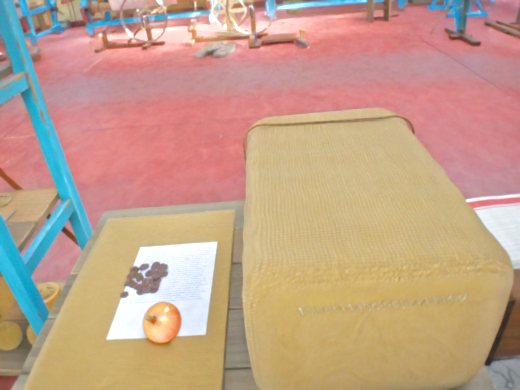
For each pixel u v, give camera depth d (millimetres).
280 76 3765
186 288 945
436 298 547
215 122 2942
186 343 814
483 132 2422
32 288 960
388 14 5475
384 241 580
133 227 1173
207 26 6411
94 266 1041
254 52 4654
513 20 5157
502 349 949
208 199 2057
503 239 917
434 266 535
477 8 6035
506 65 3513
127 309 906
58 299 955
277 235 614
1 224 865
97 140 2847
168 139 2753
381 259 549
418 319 568
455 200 653
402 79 3379
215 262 1014
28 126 3235
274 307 559
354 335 585
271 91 3423
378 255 555
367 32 5027
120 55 5167
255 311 564
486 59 3701
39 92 1054
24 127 3226
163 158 2509
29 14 6296
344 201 670
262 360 621
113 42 5996
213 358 780
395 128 903
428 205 643
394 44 4405
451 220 603
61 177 1161
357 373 633
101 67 4707
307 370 629
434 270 533
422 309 557
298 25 5805
